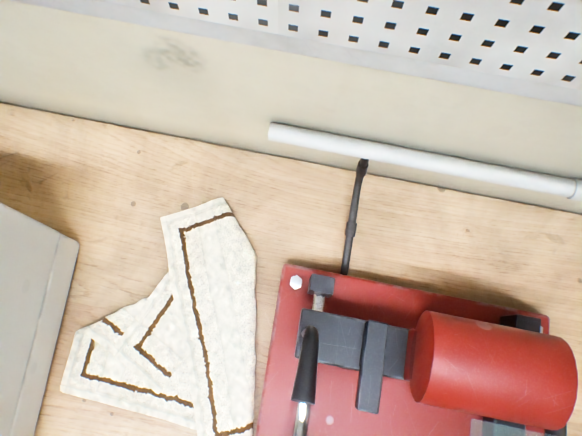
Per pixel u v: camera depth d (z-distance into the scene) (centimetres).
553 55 34.5
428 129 52.3
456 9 32.1
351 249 62.4
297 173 67.1
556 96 39.2
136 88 56.7
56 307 59.9
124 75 54.2
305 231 65.6
